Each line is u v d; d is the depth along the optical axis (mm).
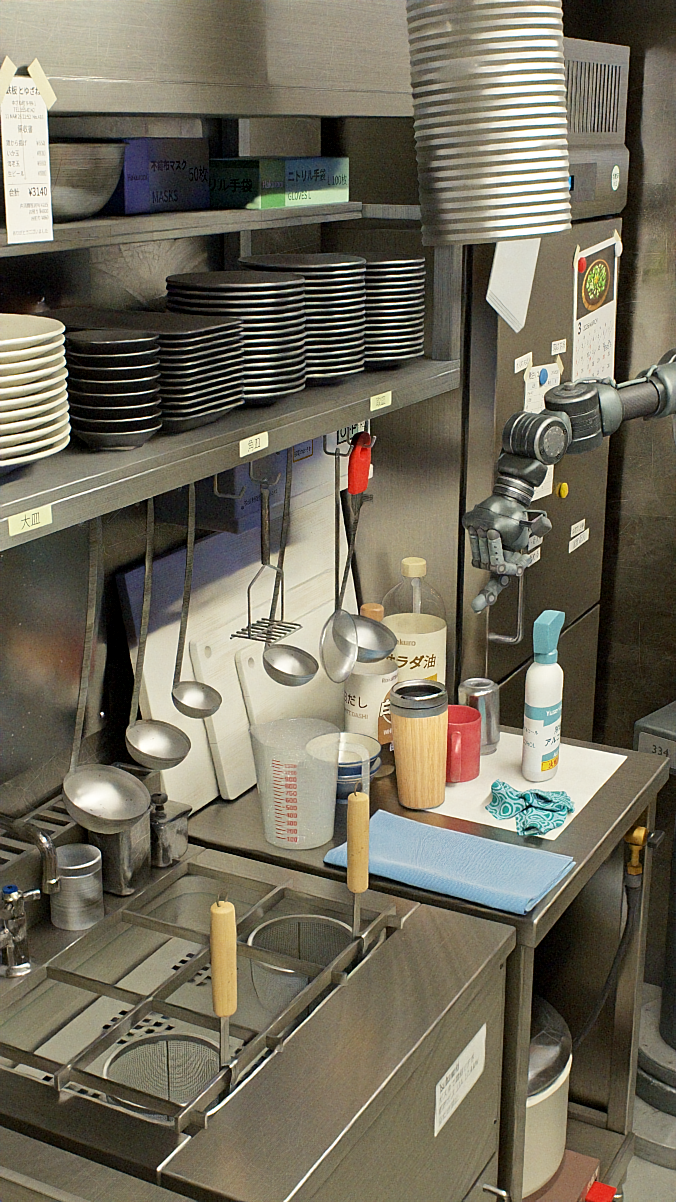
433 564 2573
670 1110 2829
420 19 1580
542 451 2199
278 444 1696
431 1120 1765
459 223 1608
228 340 1609
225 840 2130
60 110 1288
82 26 1306
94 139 1734
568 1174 2347
